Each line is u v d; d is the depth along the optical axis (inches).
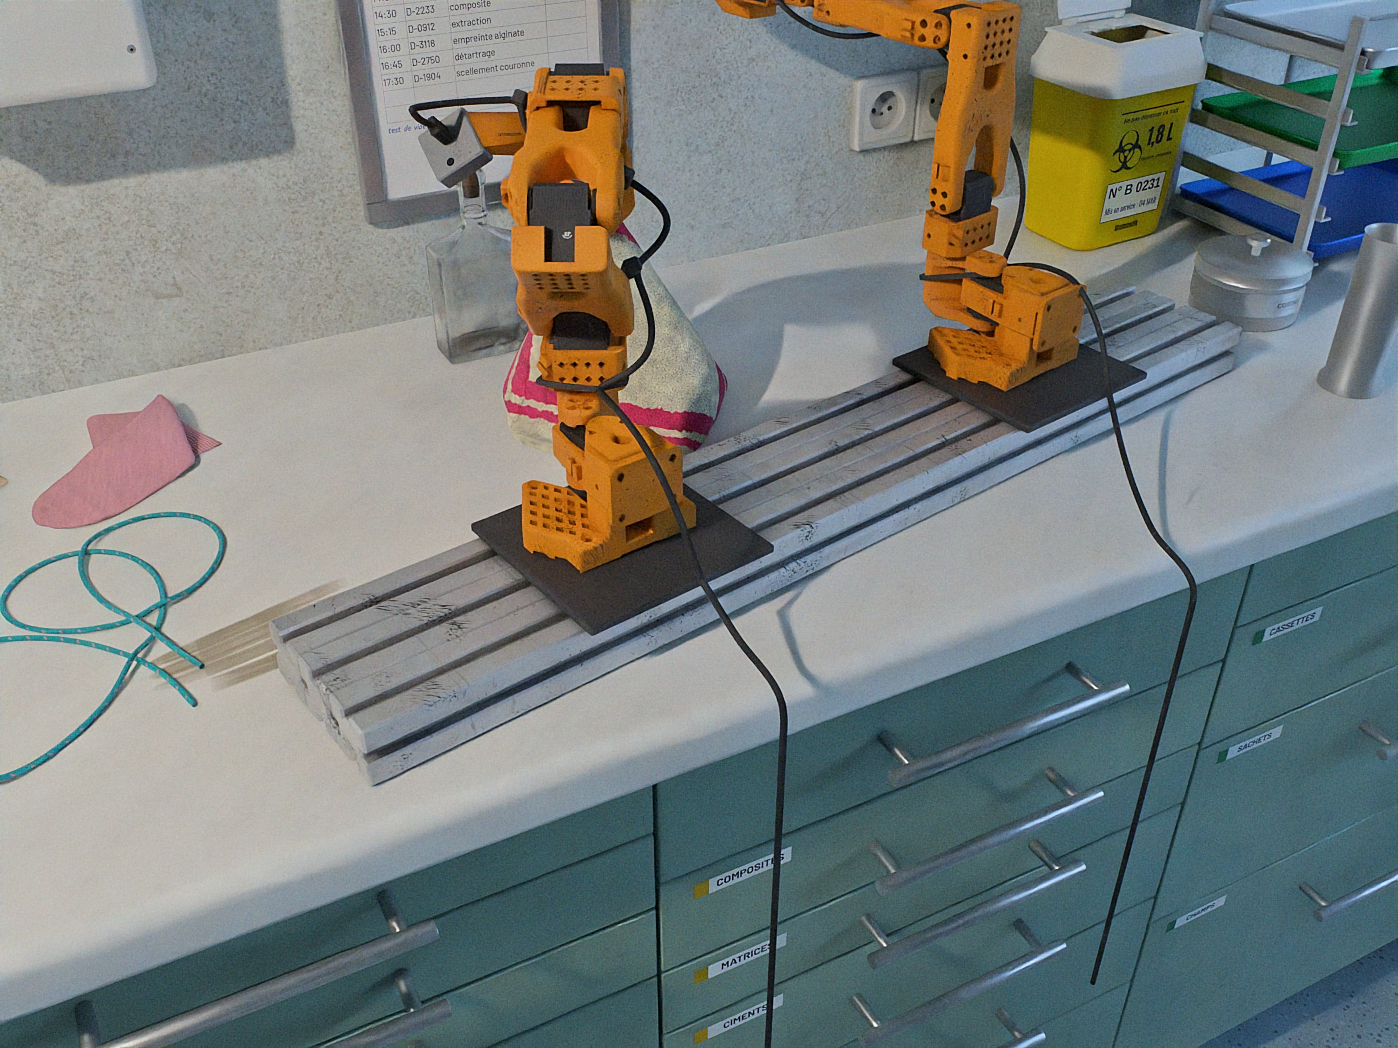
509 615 30.33
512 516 33.28
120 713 30.00
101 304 41.88
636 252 38.12
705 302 48.21
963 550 35.24
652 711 30.02
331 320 45.68
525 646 29.41
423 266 46.25
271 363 44.27
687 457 36.09
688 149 48.74
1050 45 49.62
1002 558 34.93
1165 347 42.16
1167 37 48.65
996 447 36.97
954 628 32.65
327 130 42.40
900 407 38.38
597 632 29.69
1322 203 54.73
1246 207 54.37
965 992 41.22
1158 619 38.48
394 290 46.20
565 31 44.10
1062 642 36.81
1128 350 41.38
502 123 33.32
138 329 42.80
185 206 41.56
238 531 36.04
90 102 38.86
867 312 47.48
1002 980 41.75
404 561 34.86
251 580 34.18
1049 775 39.59
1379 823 53.59
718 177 49.93
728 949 36.81
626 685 30.76
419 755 28.42
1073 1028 49.92
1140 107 49.02
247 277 43.59
